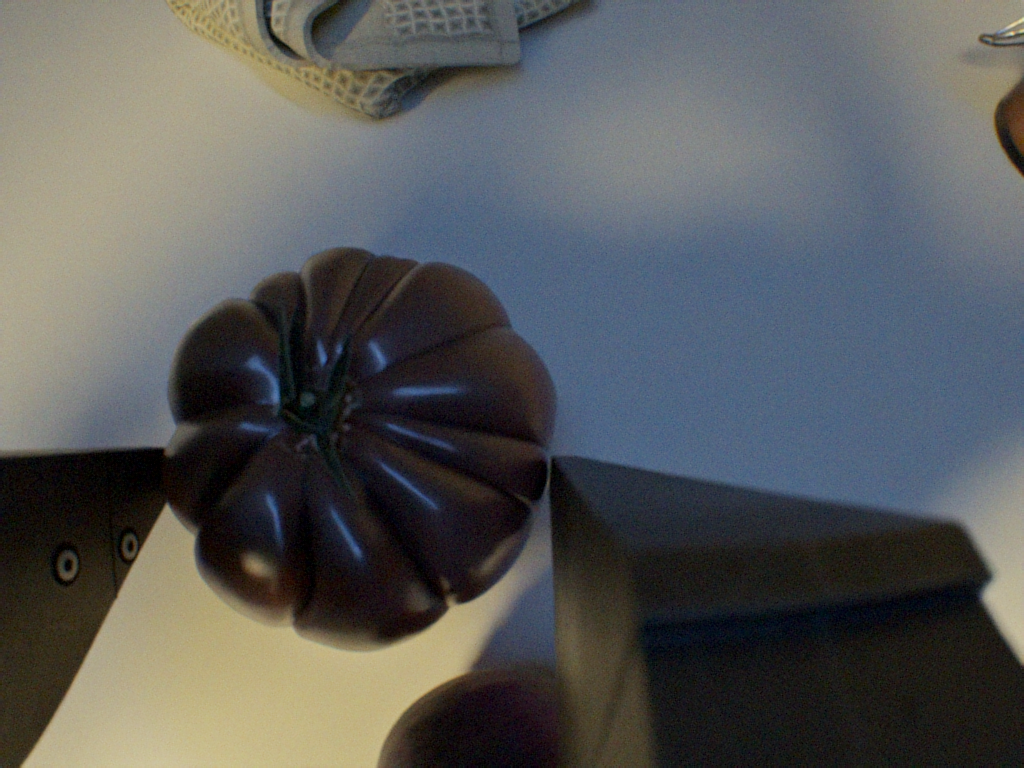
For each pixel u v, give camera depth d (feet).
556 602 0.321
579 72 0.652
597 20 0.683
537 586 0.482
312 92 0.660
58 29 0.761
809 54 0.664
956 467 0.493
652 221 0.584
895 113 0.632
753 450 0.510
